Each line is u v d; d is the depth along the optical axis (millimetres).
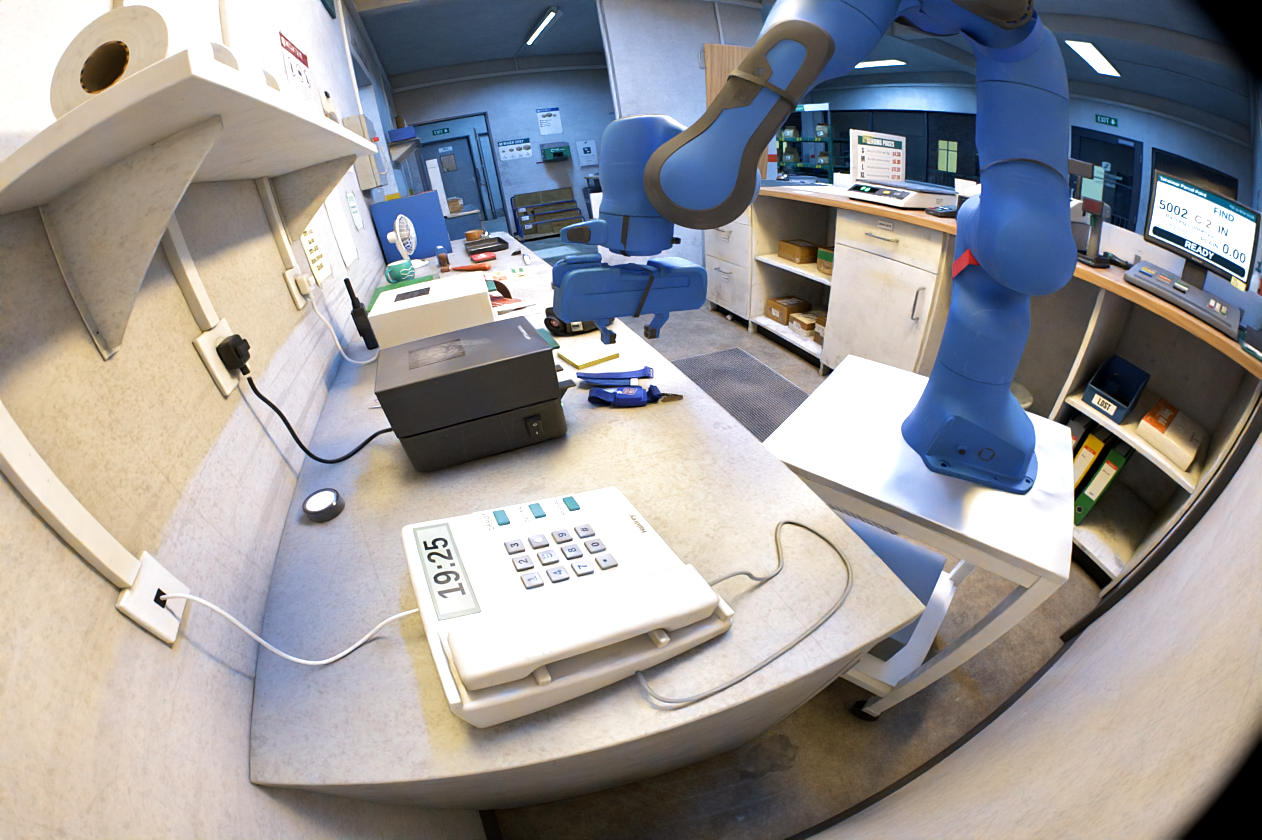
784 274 2261
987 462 440
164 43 125
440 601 307
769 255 2142
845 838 339
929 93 4144
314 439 650
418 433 502
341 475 561
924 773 466
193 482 340
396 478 543
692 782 661
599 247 3269
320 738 253
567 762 281
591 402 628
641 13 2245
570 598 280
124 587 203
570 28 3449
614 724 262
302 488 544
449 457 531
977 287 397
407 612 333
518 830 595
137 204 205
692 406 602
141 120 137
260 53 569
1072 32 863
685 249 3455
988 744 384
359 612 369
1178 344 577
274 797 217
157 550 260
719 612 305
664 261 550
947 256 1098
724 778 655
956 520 405
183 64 111
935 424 476
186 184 212
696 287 566
